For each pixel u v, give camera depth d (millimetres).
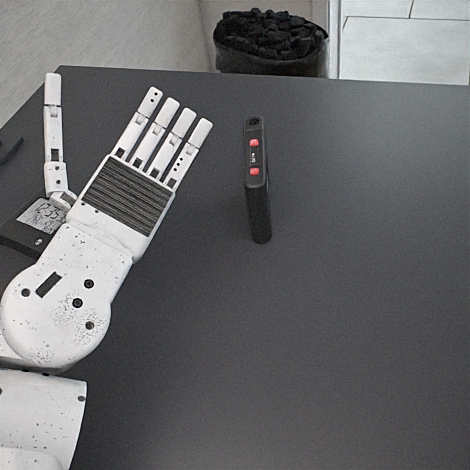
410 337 551
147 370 561
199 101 900
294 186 728
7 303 395
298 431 498
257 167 613
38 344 393
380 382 521
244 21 1546
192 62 2033
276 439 495
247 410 518
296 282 616
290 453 485
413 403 503
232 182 749
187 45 1969
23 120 925
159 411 528
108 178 510
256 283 622
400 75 2303
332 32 1978
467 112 793
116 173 517
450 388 509
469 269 600
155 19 1719
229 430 507
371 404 507
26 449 384
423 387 513
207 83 936
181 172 550
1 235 694
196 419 518
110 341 592
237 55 1521
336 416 503
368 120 808
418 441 479
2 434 379
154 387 547
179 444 503
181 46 1924
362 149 764
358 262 625
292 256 644
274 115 846
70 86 986
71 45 1342
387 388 516
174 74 970
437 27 2542
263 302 603
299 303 596
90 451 509
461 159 725
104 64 1490
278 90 894
